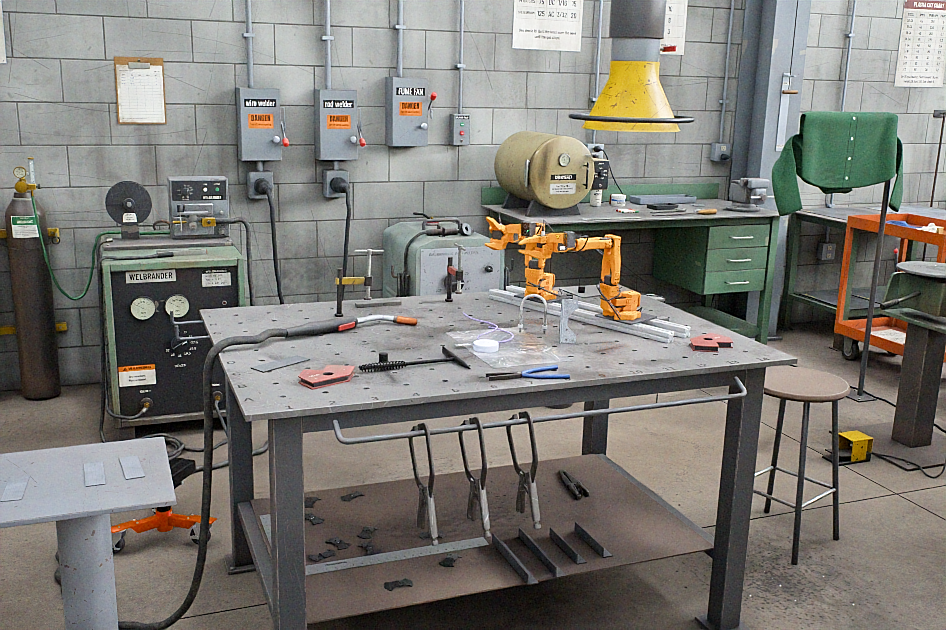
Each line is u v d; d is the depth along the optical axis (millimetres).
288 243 5099
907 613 2951
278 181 5002
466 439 4275
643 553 2777
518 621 2854
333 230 5173
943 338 4182
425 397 2223
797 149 4532
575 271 5785
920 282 4134
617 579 3109
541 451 4159
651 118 2781
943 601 3026
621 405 4774
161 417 4160
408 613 2882
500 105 5354
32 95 4487
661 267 5721
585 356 2577
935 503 3738
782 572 3180
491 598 2976
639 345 2698
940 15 6335
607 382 2400
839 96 6195
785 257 6346
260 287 5101
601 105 2901
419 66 5132
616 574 3140
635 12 2811
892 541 3417
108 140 4654
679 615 2908
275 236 4728
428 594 2528
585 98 5535
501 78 5318
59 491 1586
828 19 6022
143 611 2856
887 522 3565
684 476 3934
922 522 3572
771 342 6009
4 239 4589
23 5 4386
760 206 5804
